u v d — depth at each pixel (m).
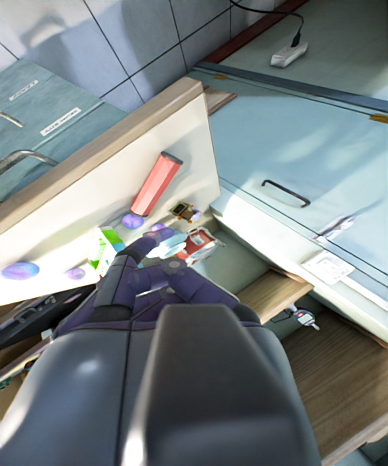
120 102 0.673
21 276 0.186
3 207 0.151
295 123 0.489
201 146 0.224
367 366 0.410
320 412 0.387
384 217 0.349
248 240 0.553
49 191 0.148
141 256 0.126
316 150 0.441
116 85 0.619
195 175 0.279
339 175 0.403
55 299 0.925
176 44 0.624
